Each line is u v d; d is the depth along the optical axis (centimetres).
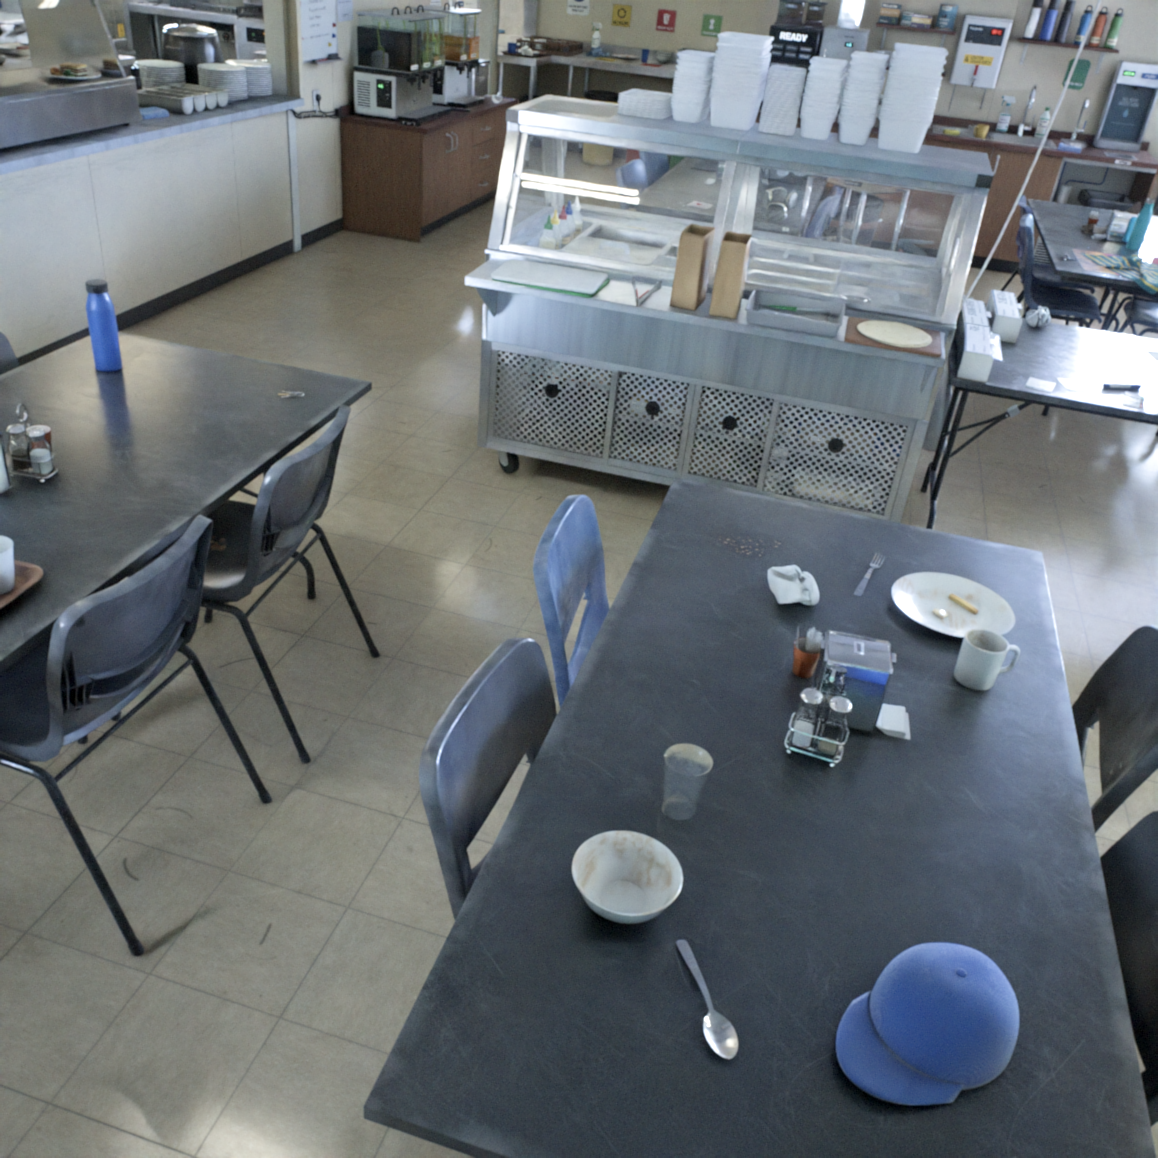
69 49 505.3
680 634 209.8
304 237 685.1
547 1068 127.8
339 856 250.4
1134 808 288.9
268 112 593.6
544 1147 119.5
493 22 910.6
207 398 288.1
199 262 583.1
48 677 192.5
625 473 409.4
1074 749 189.2
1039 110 780.0
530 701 192.7
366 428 457.1
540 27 1017.7
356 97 694.4
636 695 191.8
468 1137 119.7
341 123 696.8
